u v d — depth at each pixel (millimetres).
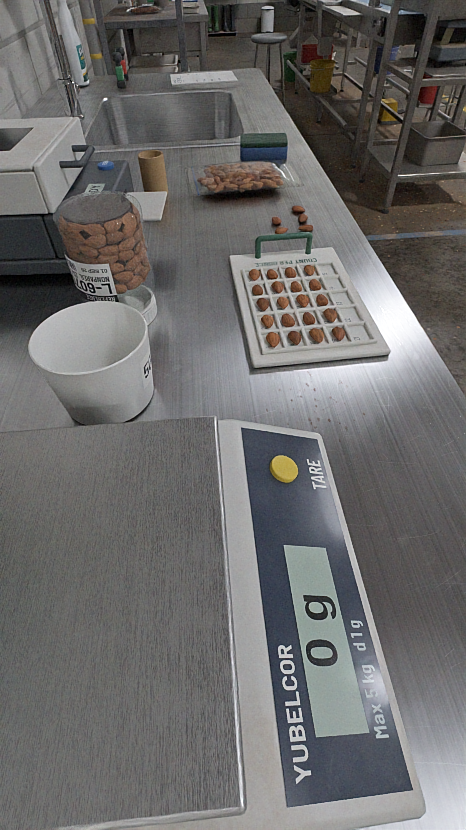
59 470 272
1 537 242
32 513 252
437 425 375
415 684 246
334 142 3689
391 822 189
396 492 331
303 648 222
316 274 534
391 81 3889
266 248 599
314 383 415
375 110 2734
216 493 257
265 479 290
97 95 1235
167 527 243
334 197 711
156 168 697
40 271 545
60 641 205
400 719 216
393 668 251
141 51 3191
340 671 220
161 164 699
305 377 421
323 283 514
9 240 513
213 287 535
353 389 408
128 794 167
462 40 2319
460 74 2224
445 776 219
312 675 214
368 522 315
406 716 236
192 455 277
